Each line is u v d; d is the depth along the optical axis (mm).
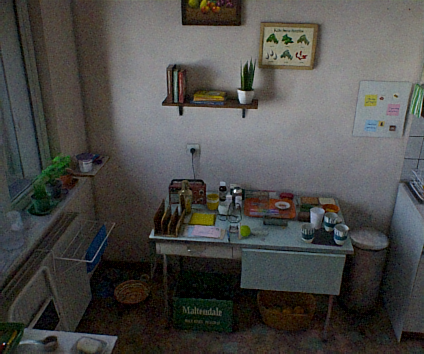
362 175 3017
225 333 2924
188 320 2919
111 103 2984
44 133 2624
